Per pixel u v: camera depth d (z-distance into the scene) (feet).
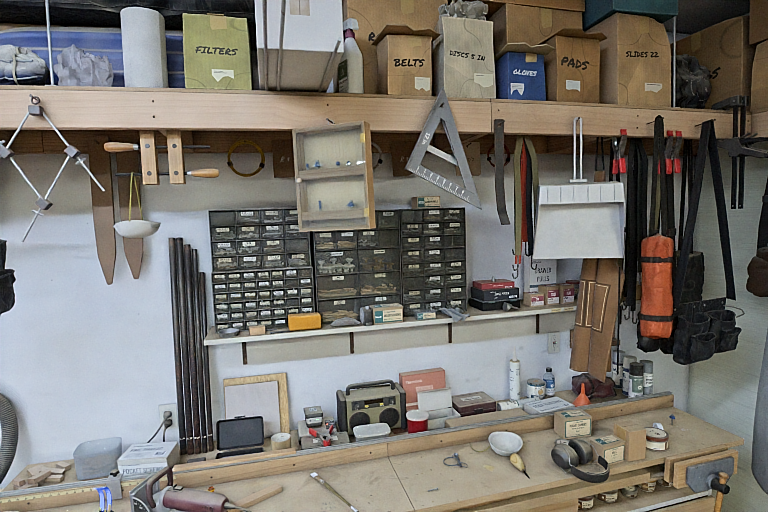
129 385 6.248
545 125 5.307
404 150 6.790
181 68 4.763
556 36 5.285
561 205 5.494
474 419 6.531
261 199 6.491
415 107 4.897
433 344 7.343
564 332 7.951
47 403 6.003
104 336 6.118
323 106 4.653
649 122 5.673
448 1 5.536
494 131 5.133
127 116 4.209
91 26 4.850
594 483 5.604
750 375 7.565
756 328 7.432
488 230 7.422
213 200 6.330
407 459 5.812
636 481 5.724
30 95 3.867
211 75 4.388
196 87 4.356
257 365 6.668
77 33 4.603
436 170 7.114
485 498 4.989
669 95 5.782
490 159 7.082
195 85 4.354
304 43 3.554
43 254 5.853
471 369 7.552
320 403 6.953
